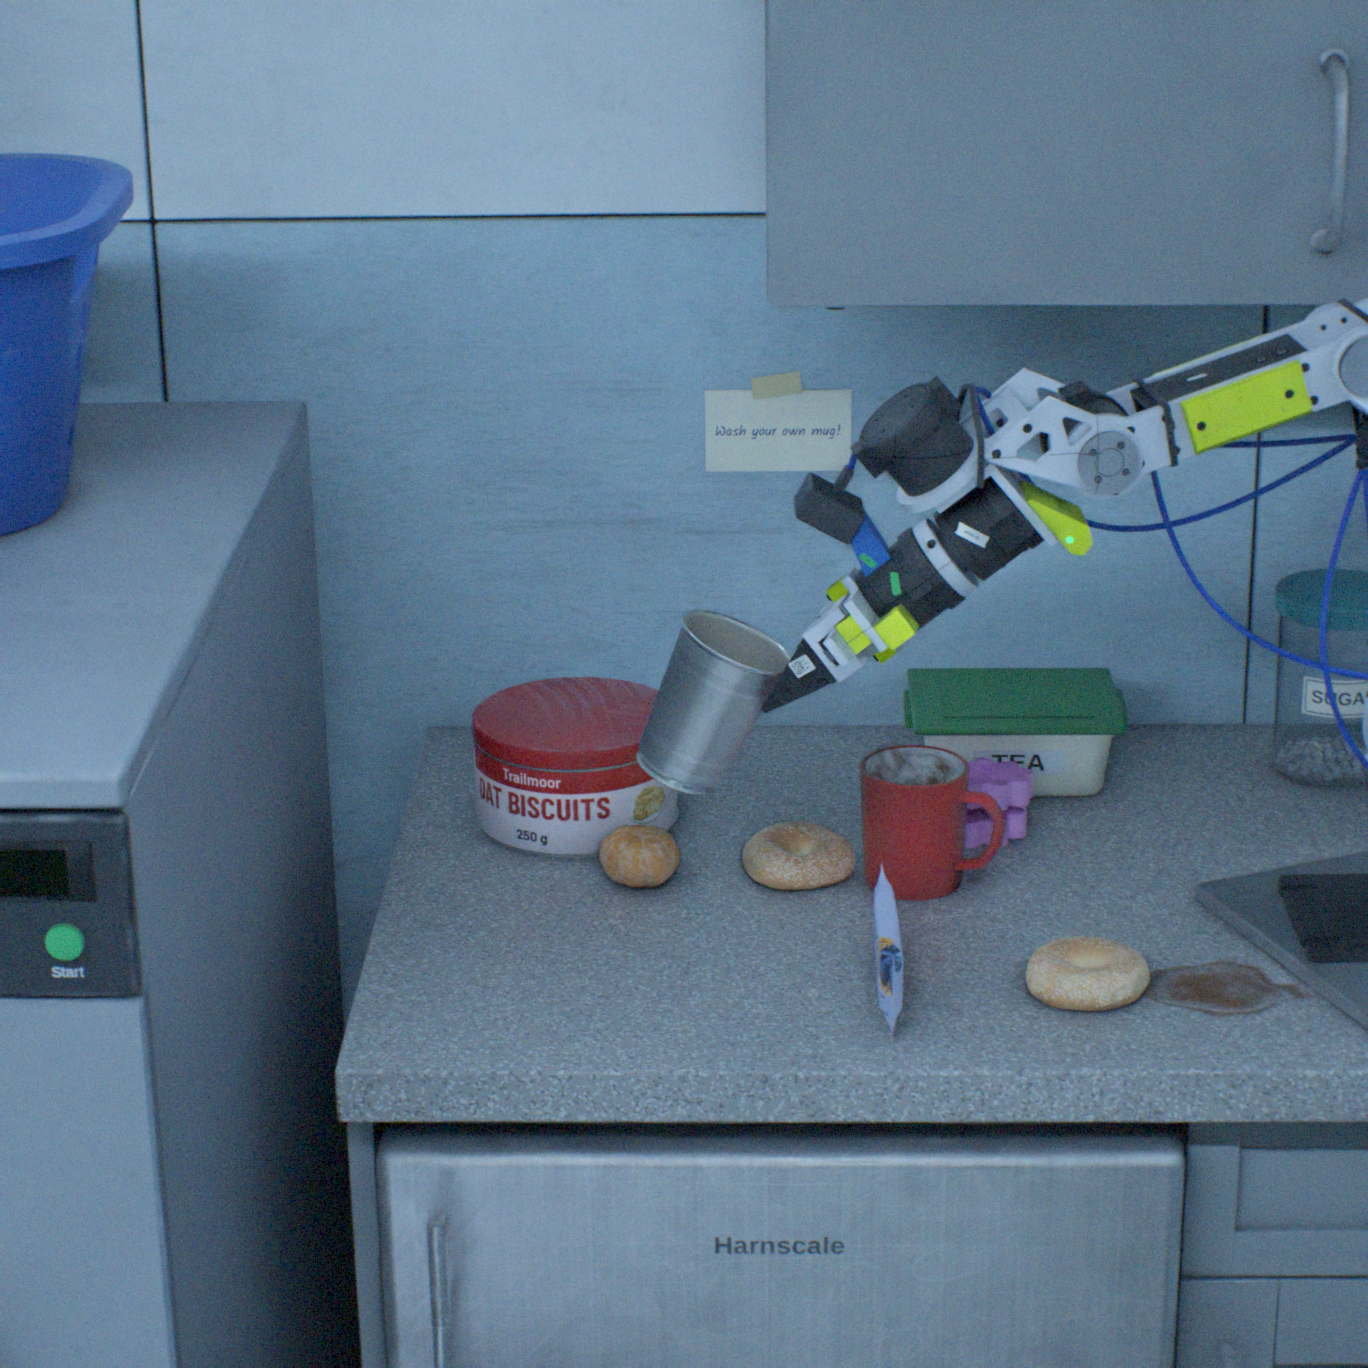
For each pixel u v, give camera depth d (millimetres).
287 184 2519
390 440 2594
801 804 2511
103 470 2271
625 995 2202
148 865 1810
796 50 2166
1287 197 2191
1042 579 2619
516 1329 2173
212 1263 2008
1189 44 2155
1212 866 2386
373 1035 2152
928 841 2317
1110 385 2556
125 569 2064
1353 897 2277
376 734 2690
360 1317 2221
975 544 2083
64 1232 1847
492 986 2219
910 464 2058
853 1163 2119
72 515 2174
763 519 2608
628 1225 2140
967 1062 2101
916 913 2318
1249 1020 2149
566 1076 2100
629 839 2353
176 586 2030
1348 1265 2179
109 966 1778
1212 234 2203
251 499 2201
